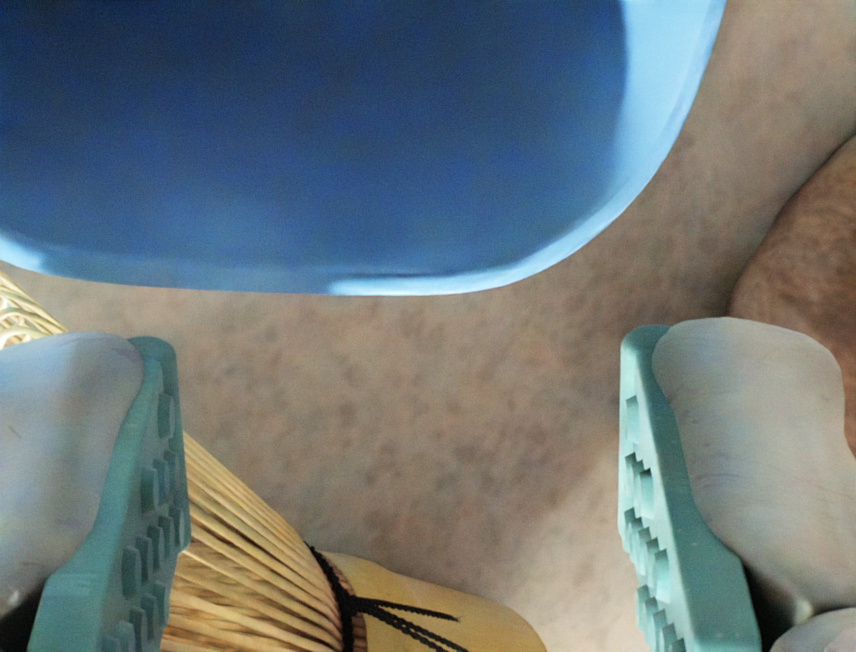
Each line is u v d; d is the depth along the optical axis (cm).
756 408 14.6
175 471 15.5
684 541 13.5
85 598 13.2
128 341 15.6
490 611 30.2
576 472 32.6
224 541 28.4
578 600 33.5
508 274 17.4
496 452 31.7
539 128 18.4
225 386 29.0
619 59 18.1
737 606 13.0
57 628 13.0
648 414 14.8
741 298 31.2
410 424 30.7
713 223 32.2
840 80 32.4
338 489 30.5
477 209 18.0
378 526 31.1
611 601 33.8
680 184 31.6
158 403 15.3
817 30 31.9
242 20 20.5
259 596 26.7
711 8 17.5
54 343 15.4
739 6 31.0
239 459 29.5
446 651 27.8
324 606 26.5
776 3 31.3
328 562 28.0
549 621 33.3
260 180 17.9
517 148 18.4
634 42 18.0
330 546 30.8
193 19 20.6
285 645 26.6
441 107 19.0
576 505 32.8
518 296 30.9
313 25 20.2
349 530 30.9
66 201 16.4
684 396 14.7
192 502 28.0
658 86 17.8
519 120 18.5
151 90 19.2
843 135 32.8
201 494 24.1
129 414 14.9
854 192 30.4
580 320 31.6
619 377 32.3
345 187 18.2
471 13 19.3
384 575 28.6
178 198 17.1
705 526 13.7
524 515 32.3
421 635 28.3
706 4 17.5
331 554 28.5
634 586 33.9
